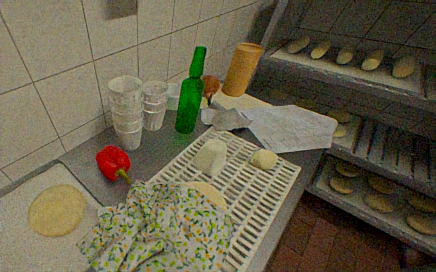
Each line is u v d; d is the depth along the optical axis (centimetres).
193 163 44.7
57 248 33.3
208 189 36.7
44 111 41.6
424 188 78.0
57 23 34.3
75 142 52.9
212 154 39.6
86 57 41.8
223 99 67.9
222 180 44.3
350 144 92.7
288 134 54.6
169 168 45.1
